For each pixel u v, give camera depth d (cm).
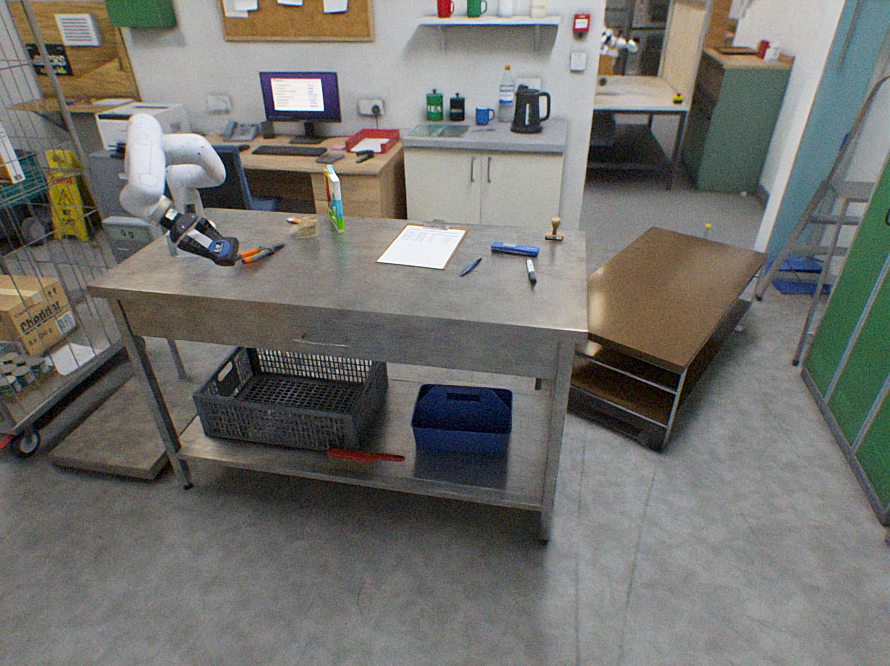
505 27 327.3
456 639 166.9
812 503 207.0
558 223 185.4
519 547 193.0
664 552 190.6
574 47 326.0
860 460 213.0
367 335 159.4
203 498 212.8
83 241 417.8
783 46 450.1
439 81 350.2
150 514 206.9
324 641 167.0
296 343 166.1
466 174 322.0
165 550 193.9
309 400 228.7
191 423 218.5
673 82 520.7
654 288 254.1
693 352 211.9
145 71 383.1
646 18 809.7
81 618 173.9
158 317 171.1
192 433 213.8
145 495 214.4
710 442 234.0
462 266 173.2
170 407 245.2
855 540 193.5
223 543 196.0
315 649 165.0
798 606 174.0
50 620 173.5
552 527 199.7
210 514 206.5
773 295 336.3
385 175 328.8
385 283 164.6
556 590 179.6
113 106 376.9
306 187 385.6
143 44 373.4
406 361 161.7
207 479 220.7
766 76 434.8
